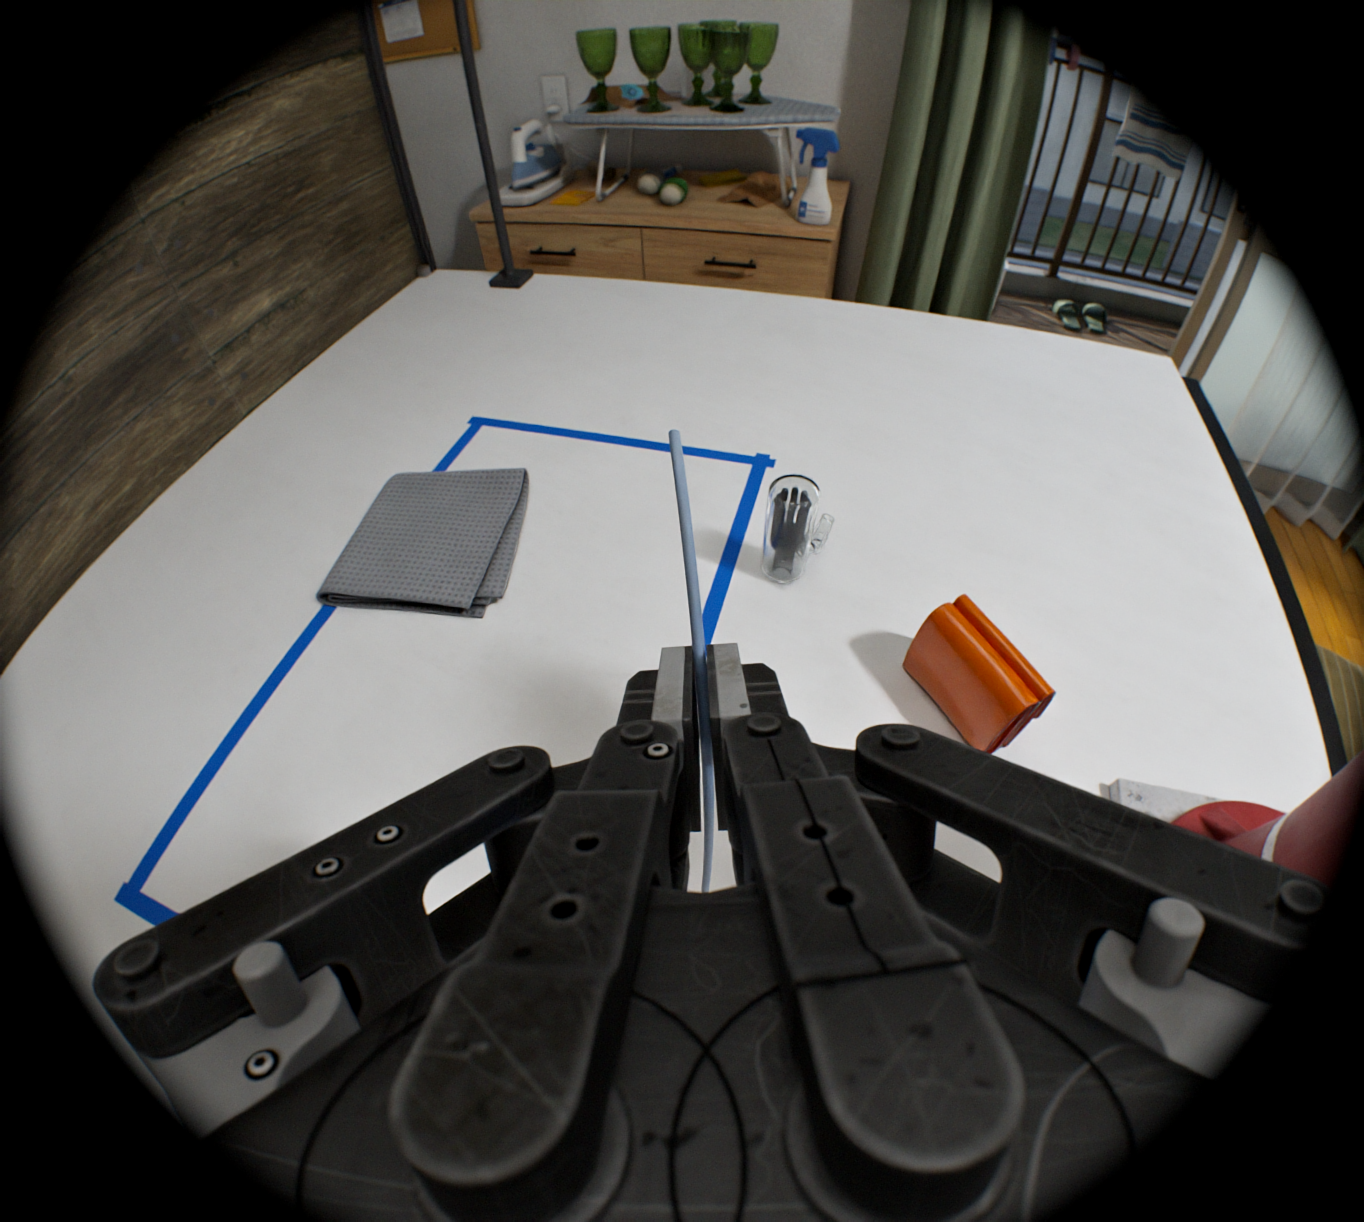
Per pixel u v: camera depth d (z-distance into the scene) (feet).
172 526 2.215
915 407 2.518
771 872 0.181
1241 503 2.146
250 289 2.511
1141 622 1.792
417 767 1.572
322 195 2.728
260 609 1.929
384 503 2.132
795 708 1.650
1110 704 1.621
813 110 4.021
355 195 2.926
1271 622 1.774
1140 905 0.179
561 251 4.801
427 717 1.664
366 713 1.676
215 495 2.319
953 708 1.541
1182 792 1.400
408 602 1.913
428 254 3.513
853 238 5.371
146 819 1.478
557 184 4.874
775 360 2.775
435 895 1.370
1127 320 8.736
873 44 4.131
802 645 1.779
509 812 0.262
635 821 0.210
